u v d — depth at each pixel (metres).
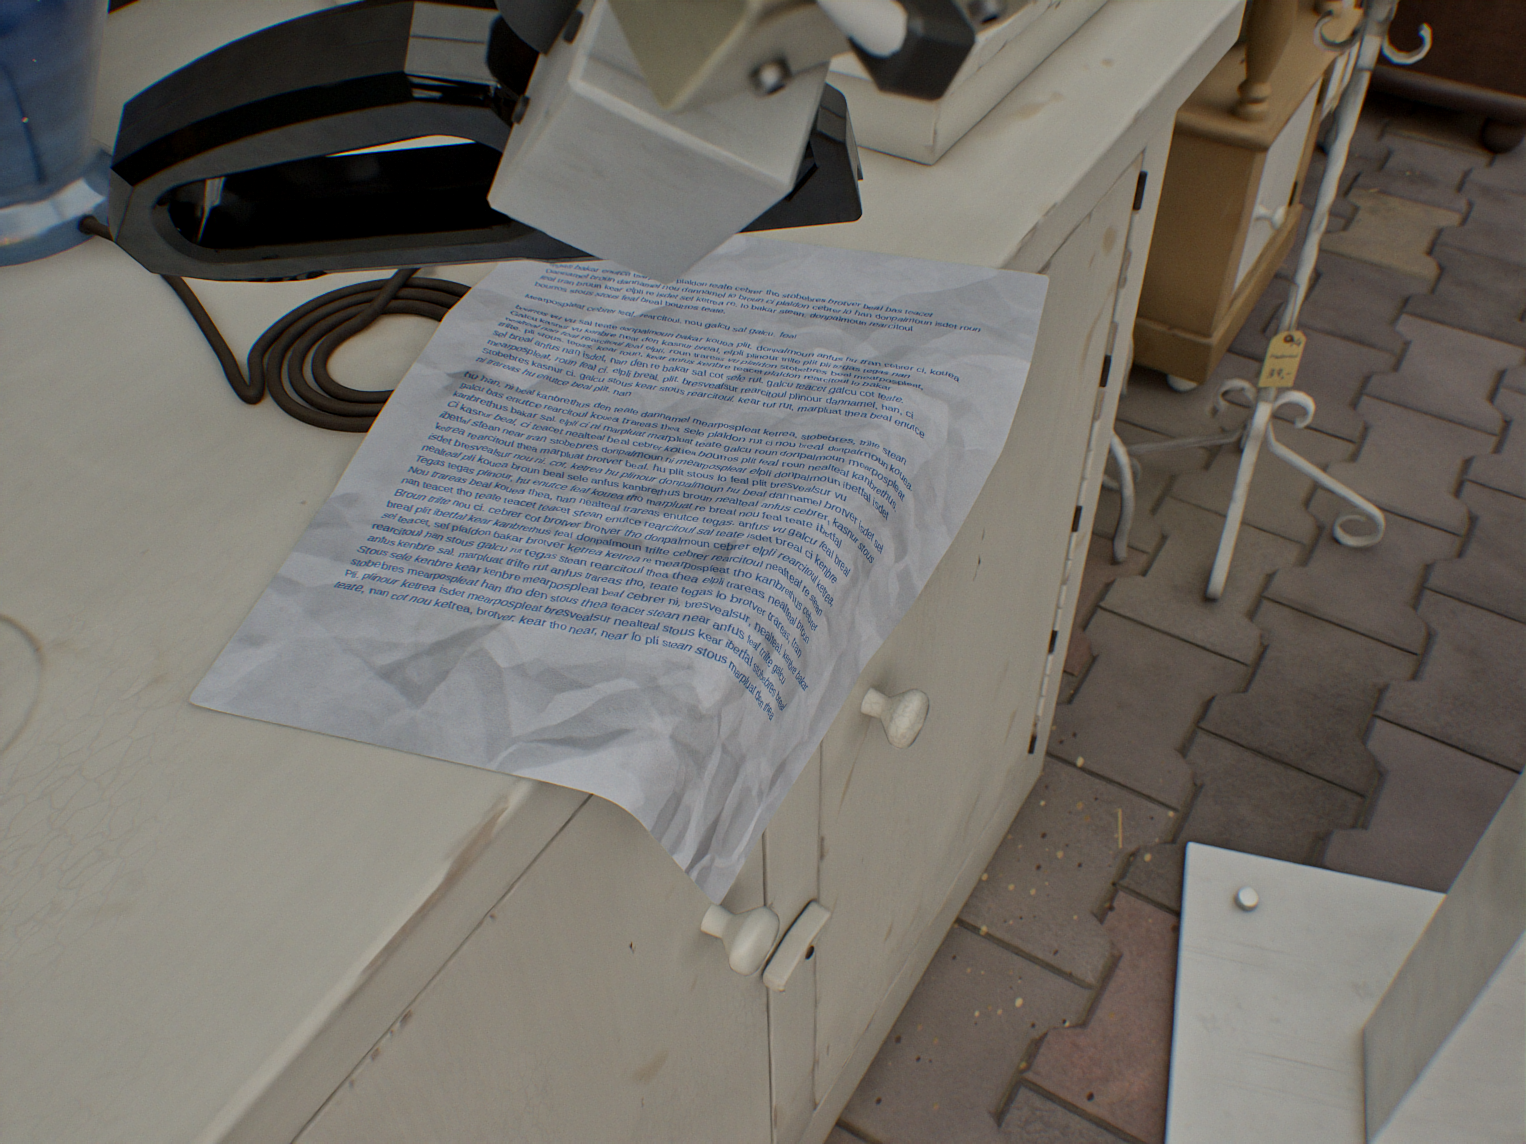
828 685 0.448
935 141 0.595
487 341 0.501
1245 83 1.372
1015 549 0.841
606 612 0.409
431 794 0.364
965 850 1.062
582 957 0.495
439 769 0.370
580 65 0.235
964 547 0.738
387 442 0.464
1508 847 0.815
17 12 0.484
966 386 0.491
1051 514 0.892
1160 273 1.542
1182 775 1.238
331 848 0.353
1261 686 1.311
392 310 0.523
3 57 0.491
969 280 0.535
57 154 0.546
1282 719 1.281
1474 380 1.652
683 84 0.186
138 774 0.370
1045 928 1.129
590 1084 0.549
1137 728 1.277
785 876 0.673
